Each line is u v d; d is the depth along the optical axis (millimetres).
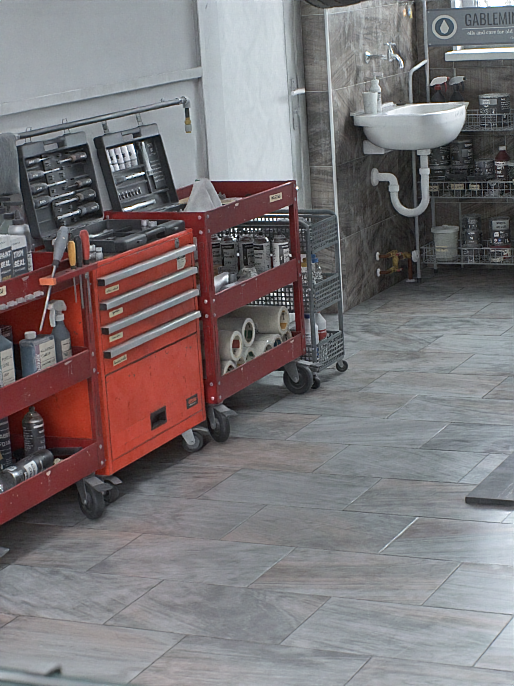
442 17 8861
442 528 5184
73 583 4922
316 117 8156
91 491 5423
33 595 4848
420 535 5135
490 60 8968
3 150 5545
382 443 6108
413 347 7528
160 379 5844
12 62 5727
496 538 5067
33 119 5853
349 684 4128
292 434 6299
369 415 6483
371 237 8620
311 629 4478
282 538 5187
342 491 5598
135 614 4658
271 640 4423
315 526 5276
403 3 8898
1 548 4866
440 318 8072
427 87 8970
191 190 6806
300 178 8169
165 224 5918
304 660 4284
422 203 8516
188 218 6077
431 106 8660
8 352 5044
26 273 5065
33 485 5137
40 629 4596
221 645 4411
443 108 8635
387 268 8831
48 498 5724
